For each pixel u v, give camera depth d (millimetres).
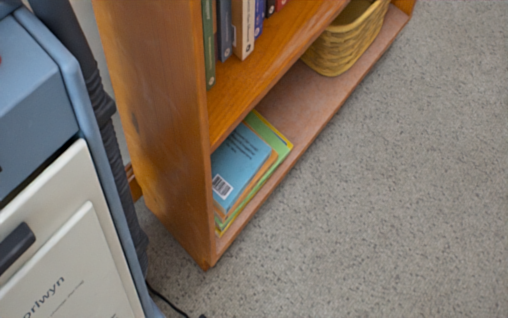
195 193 818
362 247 1074
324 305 1011
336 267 1051
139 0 613
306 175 1153
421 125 1234
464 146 1210
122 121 905
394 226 1101
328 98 1149
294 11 875
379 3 1098
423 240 1088
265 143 1003
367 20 1102
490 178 1170
